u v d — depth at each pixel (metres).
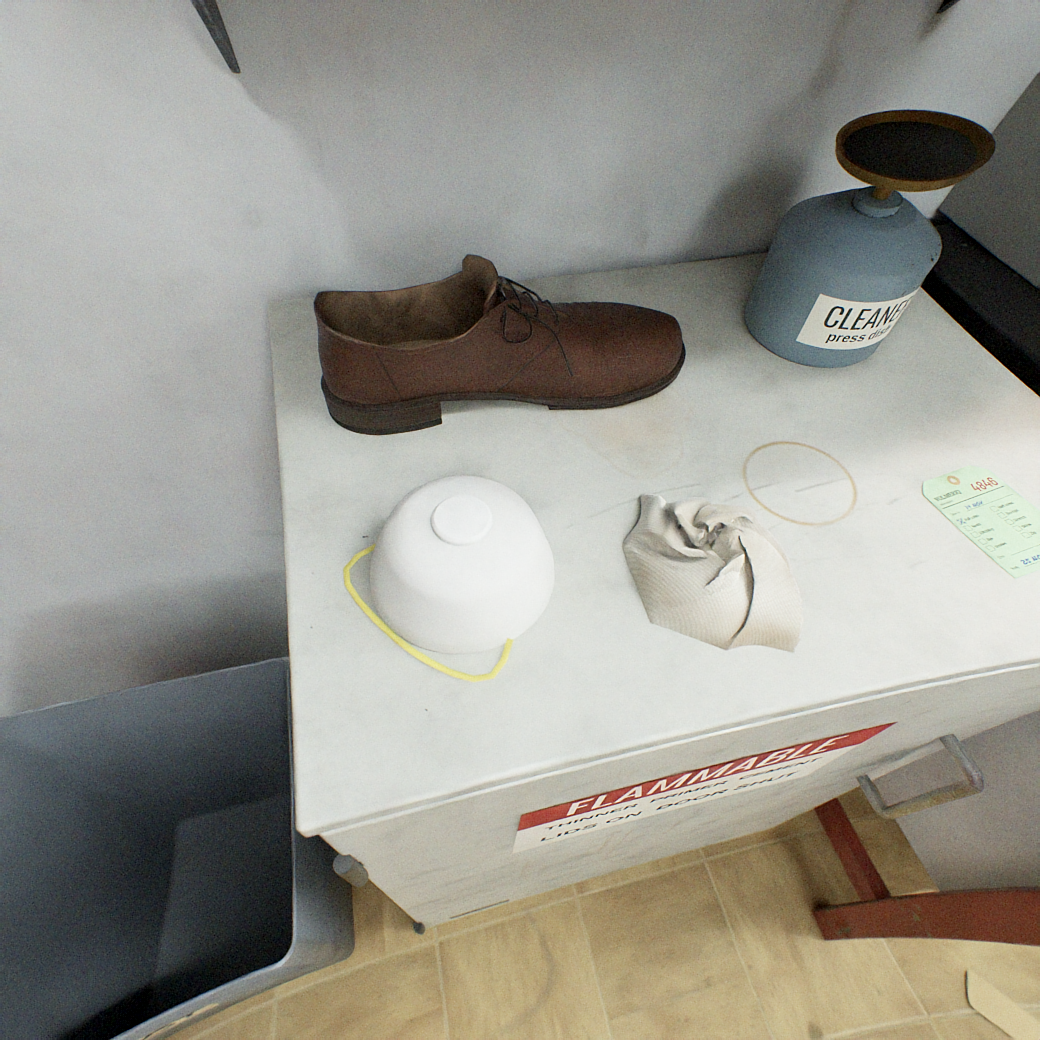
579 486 0.468
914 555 0.450
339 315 0.456
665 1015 1.031
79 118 0.472
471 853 0.527
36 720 0.763
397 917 1.077
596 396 0.507
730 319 0.593
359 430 0.480
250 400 0.682
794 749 0.498
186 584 0.917
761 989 1.059
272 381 0.669
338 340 0.418
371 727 0.358
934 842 0.869
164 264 0.551
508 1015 1.017
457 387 0.476
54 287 0.551
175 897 1.077
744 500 0.470
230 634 1.056
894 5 0.550
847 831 1.004
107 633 0.968
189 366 0.633
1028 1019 1.086
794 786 0.695
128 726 0.830
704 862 1.152
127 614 0.941
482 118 0.518
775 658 0.397
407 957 1.048
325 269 0.585
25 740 0.791
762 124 0.583
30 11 0.440
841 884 1.150
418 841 0.428
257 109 0.481
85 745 0.840
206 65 0.460
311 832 0.334
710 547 0.400
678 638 0.401
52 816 0.846
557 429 0.500
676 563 0.403
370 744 0.352
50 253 0.531
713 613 0.388
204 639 1.049
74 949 0.871
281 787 1.146
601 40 0.500
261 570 0.933
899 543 0.455
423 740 0.355
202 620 1.002
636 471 0.480
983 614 0.425
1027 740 0.712
